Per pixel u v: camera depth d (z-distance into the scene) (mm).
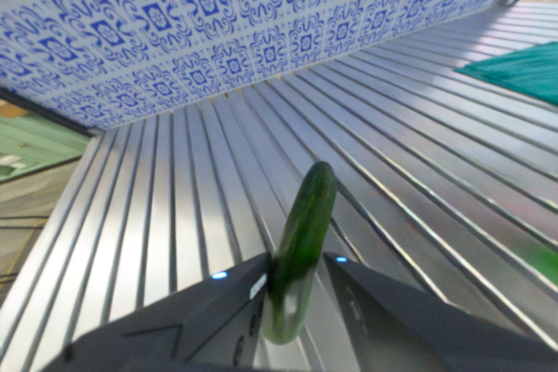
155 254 145
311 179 119
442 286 98
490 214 114
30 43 187
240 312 50
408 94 207
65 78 225
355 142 177
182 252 141
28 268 162
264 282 84
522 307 87
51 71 214
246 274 59
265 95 276
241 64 274
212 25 217
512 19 267
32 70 208
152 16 194
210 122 259
